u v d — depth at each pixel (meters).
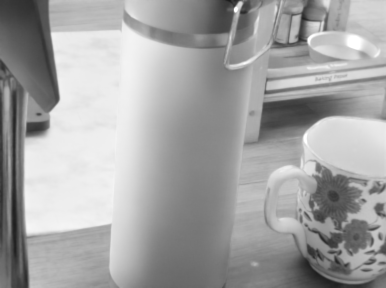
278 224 0.664
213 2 0.531
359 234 0.661
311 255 0.691
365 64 2.656
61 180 0.846
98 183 0.847
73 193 0.829
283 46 2.853
